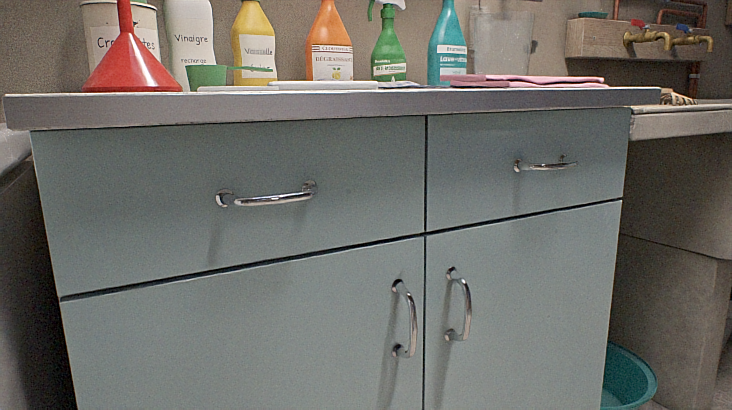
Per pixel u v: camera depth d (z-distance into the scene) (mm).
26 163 782
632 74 1701
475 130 680
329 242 602
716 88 1977
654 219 1326
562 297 847
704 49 1768
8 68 862
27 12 860
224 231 536
